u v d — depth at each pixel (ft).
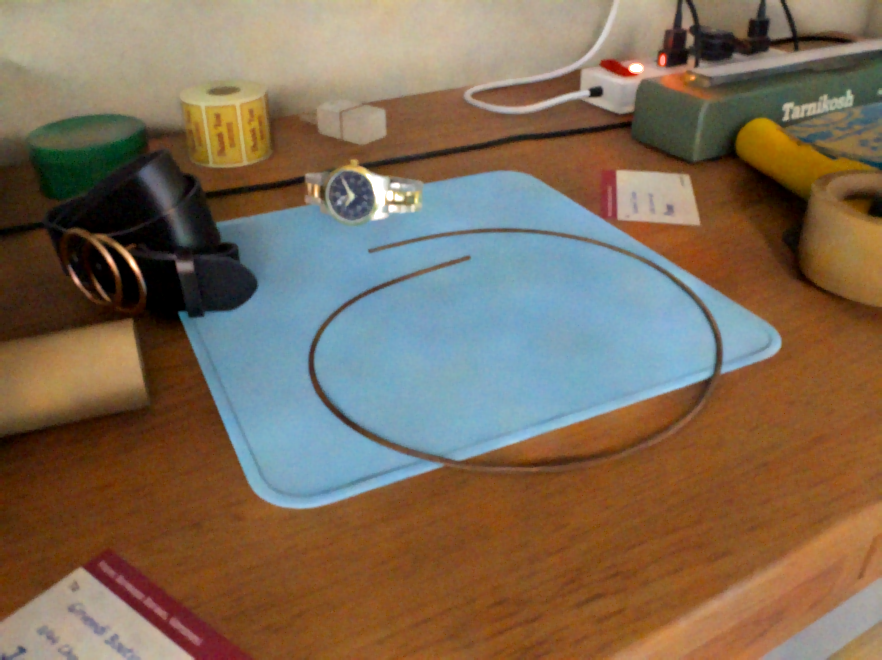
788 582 1.033
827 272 1.524
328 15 2.632
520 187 2.050
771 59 2.364
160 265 1.433
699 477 1.133
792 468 1.147
